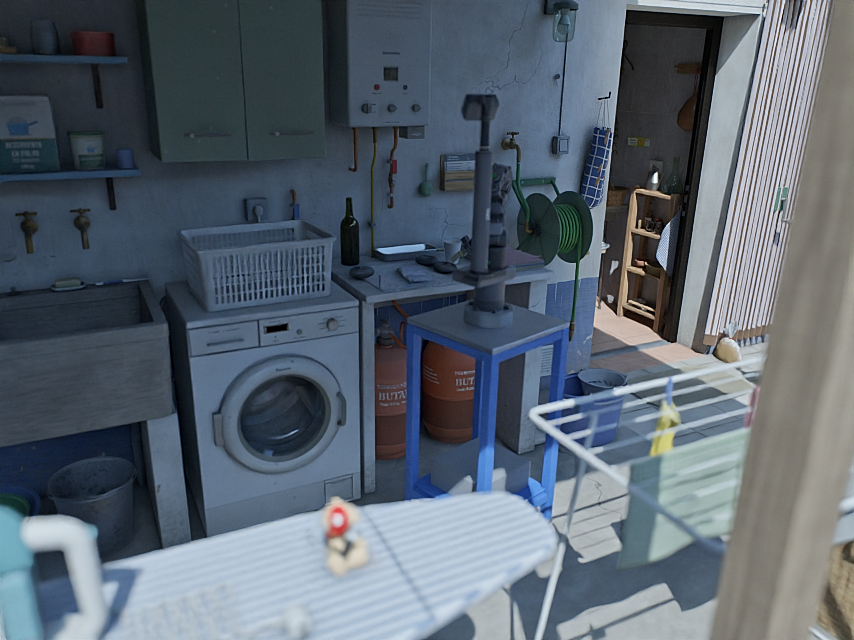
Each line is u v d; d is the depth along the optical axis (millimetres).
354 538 1125
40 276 2548
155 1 2202
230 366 2386
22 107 2229
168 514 2461
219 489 2509
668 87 4569
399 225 3134
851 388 789
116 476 2616
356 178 2976
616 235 5196
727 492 1525
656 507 1221
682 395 3775
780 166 4018
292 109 2493
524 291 2952
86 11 2365
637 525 1414
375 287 2639
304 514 2720
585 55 3299
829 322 757
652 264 4820
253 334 2384
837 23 707
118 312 2629
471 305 2323
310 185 2895
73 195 2516
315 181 2900
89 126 2472
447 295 3362
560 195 3331
